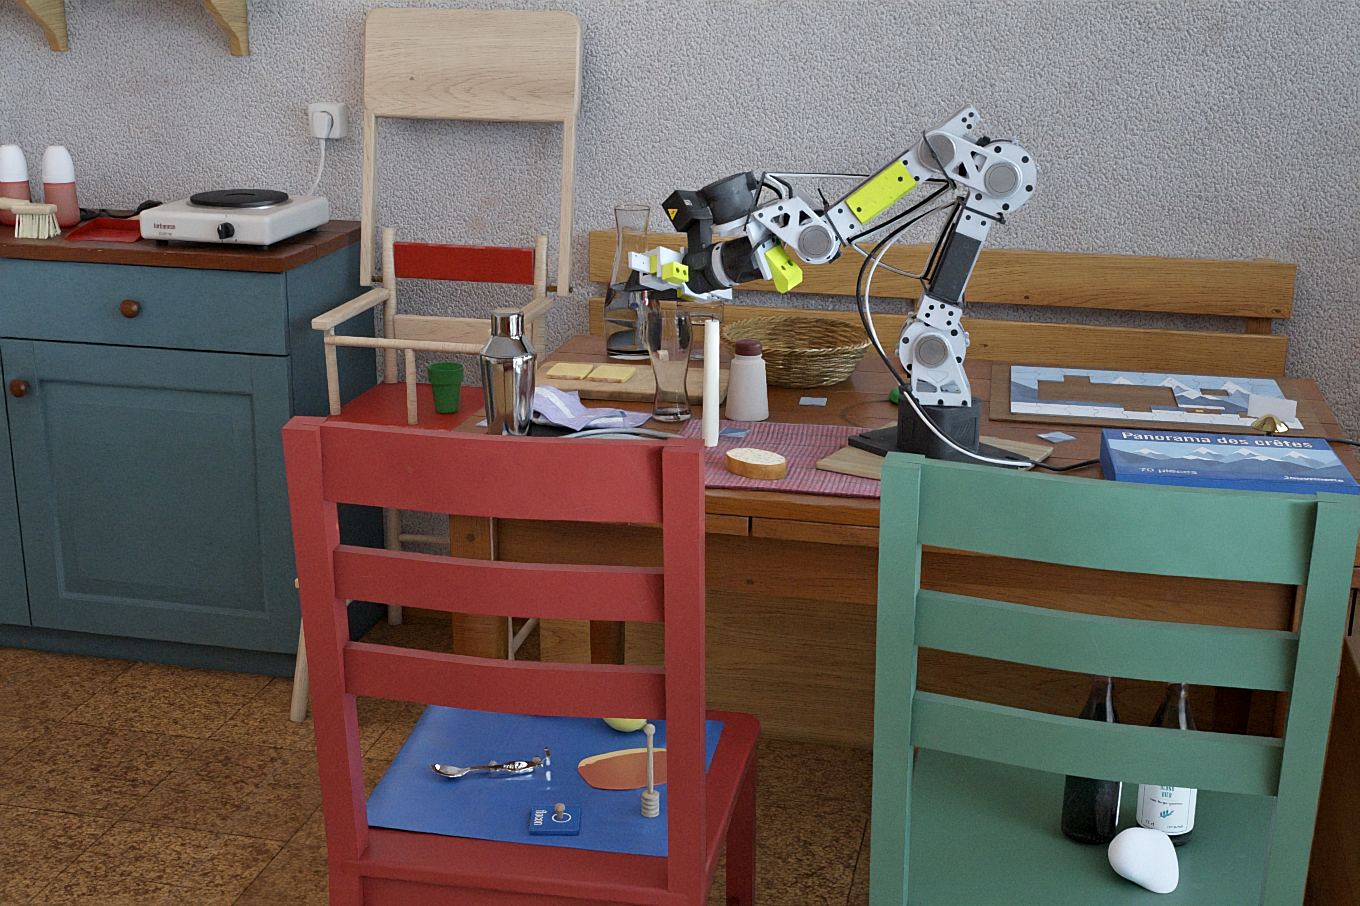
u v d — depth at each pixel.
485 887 1.773
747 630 3.019
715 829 1.860
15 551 3.312
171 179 3.453
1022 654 1.537
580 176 3.259
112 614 3.304
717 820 1.879
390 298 3.260
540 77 3.142
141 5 3.359
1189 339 3.042
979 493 1.495
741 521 2.047
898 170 2.041
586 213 3.278
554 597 1.624
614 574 1.613
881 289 3.140
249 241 3.031
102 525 3.251
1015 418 2.375
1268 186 2.985
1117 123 3.011
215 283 3.047
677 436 2.252
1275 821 1.530
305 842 2.708
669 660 1.631
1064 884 1.757
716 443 2.235
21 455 3.244
